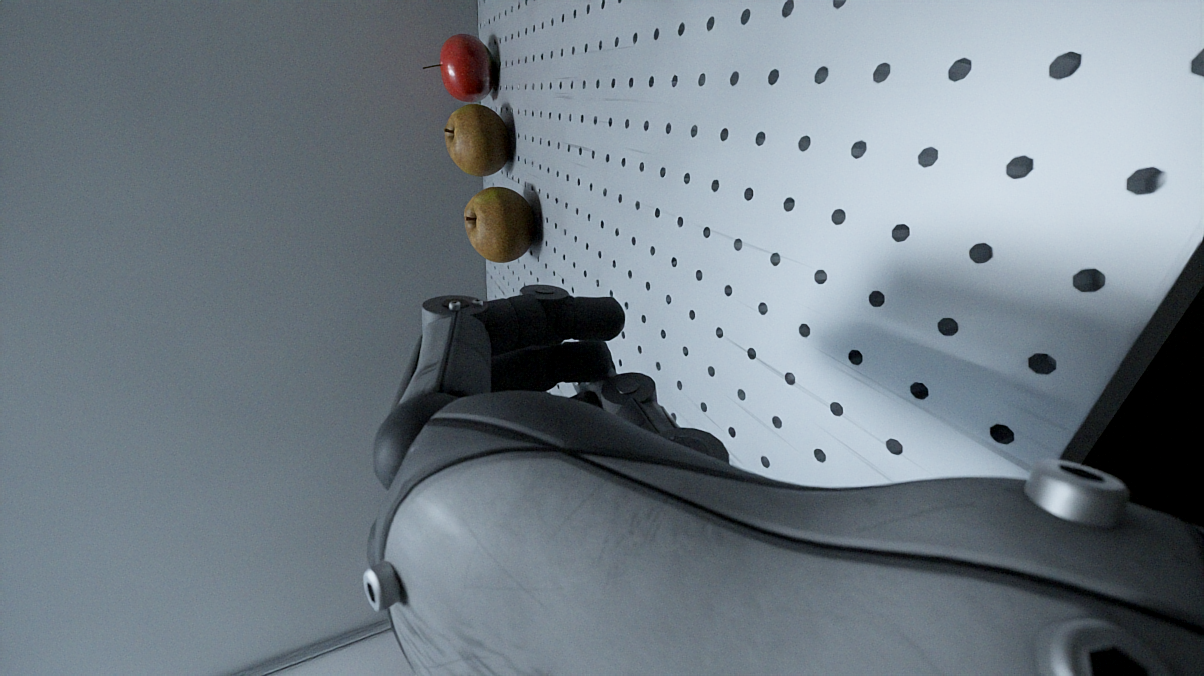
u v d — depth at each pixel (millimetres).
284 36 543
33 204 511
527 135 497
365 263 686
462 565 54
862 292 174
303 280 659
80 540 674
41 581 674
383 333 742
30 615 687
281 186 602
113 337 591
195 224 580
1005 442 140
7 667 704
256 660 902
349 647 967
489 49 588
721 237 241
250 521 776
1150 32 104
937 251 149
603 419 61
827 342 191
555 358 146
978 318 141
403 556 61
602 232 364
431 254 723
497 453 56
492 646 52
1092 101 114
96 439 630
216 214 585
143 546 717
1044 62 121
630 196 319
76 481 641
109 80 497
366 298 708
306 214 627
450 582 55
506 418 60
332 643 958
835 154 177
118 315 584
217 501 738
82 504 656
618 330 138
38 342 561
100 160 519
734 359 243
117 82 500
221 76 534
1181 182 103
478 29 624
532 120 477
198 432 683
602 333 136
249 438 719
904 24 150
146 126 524
